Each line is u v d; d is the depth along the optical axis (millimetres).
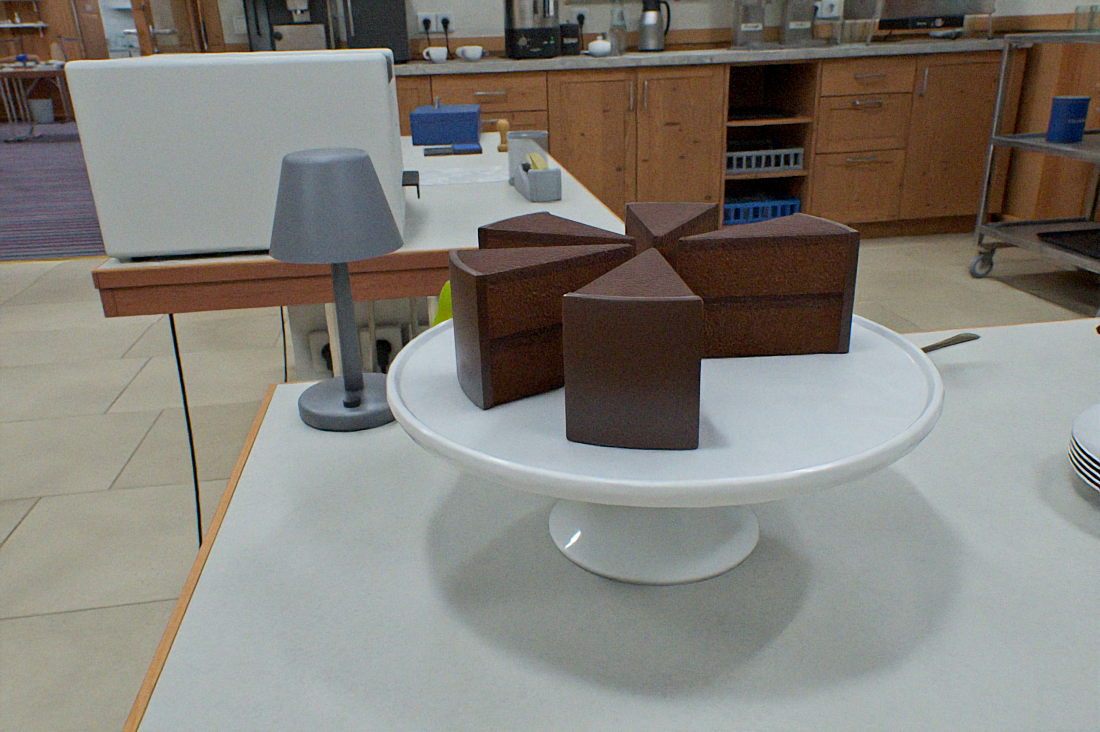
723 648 426
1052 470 583
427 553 512
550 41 3887
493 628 446
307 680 415
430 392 464
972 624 439
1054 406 677
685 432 388
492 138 2495
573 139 3927
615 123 3929
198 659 432
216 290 1211
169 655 435
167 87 1131
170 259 1222
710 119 3983
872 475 583
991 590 464
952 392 708
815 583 473
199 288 1207
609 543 492
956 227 4414
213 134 1157
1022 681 401
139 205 1175
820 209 4204
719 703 392
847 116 4072
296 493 584
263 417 705
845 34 4605
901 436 389
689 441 390
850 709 387
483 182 1769
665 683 405
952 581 472
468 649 431
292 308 1777
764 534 520
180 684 416
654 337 373
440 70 3715
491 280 419
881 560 492
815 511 542
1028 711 384
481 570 494
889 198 4237
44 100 11787
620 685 405
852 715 384
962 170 4246
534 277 433
